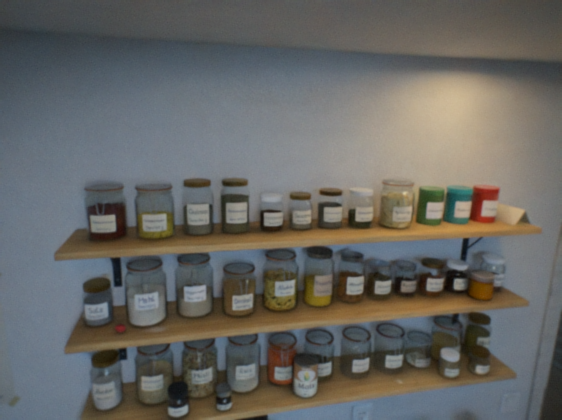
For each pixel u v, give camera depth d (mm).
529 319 1621
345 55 1211
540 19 776
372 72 1242
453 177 1393
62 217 1135
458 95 1325
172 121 1142
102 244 1019
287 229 1184
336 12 741
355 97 1248
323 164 1274
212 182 1207
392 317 1214
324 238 1107
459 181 1402
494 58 1298
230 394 1244
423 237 1174
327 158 1273
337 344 1443
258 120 1196
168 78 1114
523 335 1634
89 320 1103
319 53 1192
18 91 1042
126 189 1156
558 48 1100
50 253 1150
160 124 1136
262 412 1186
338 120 1252
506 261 1529
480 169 1410
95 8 760
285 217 1286
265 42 1073
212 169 1198
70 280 1180
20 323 1176
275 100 1194
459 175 1396
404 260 1426
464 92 1328
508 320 1598
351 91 1240
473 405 1660
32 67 1036
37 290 1165
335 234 1146
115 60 1075
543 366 1678
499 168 1426
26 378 1217
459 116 1344
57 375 1236
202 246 1029
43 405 1248
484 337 1432
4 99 1039
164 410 1175
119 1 705
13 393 1218
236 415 1168
